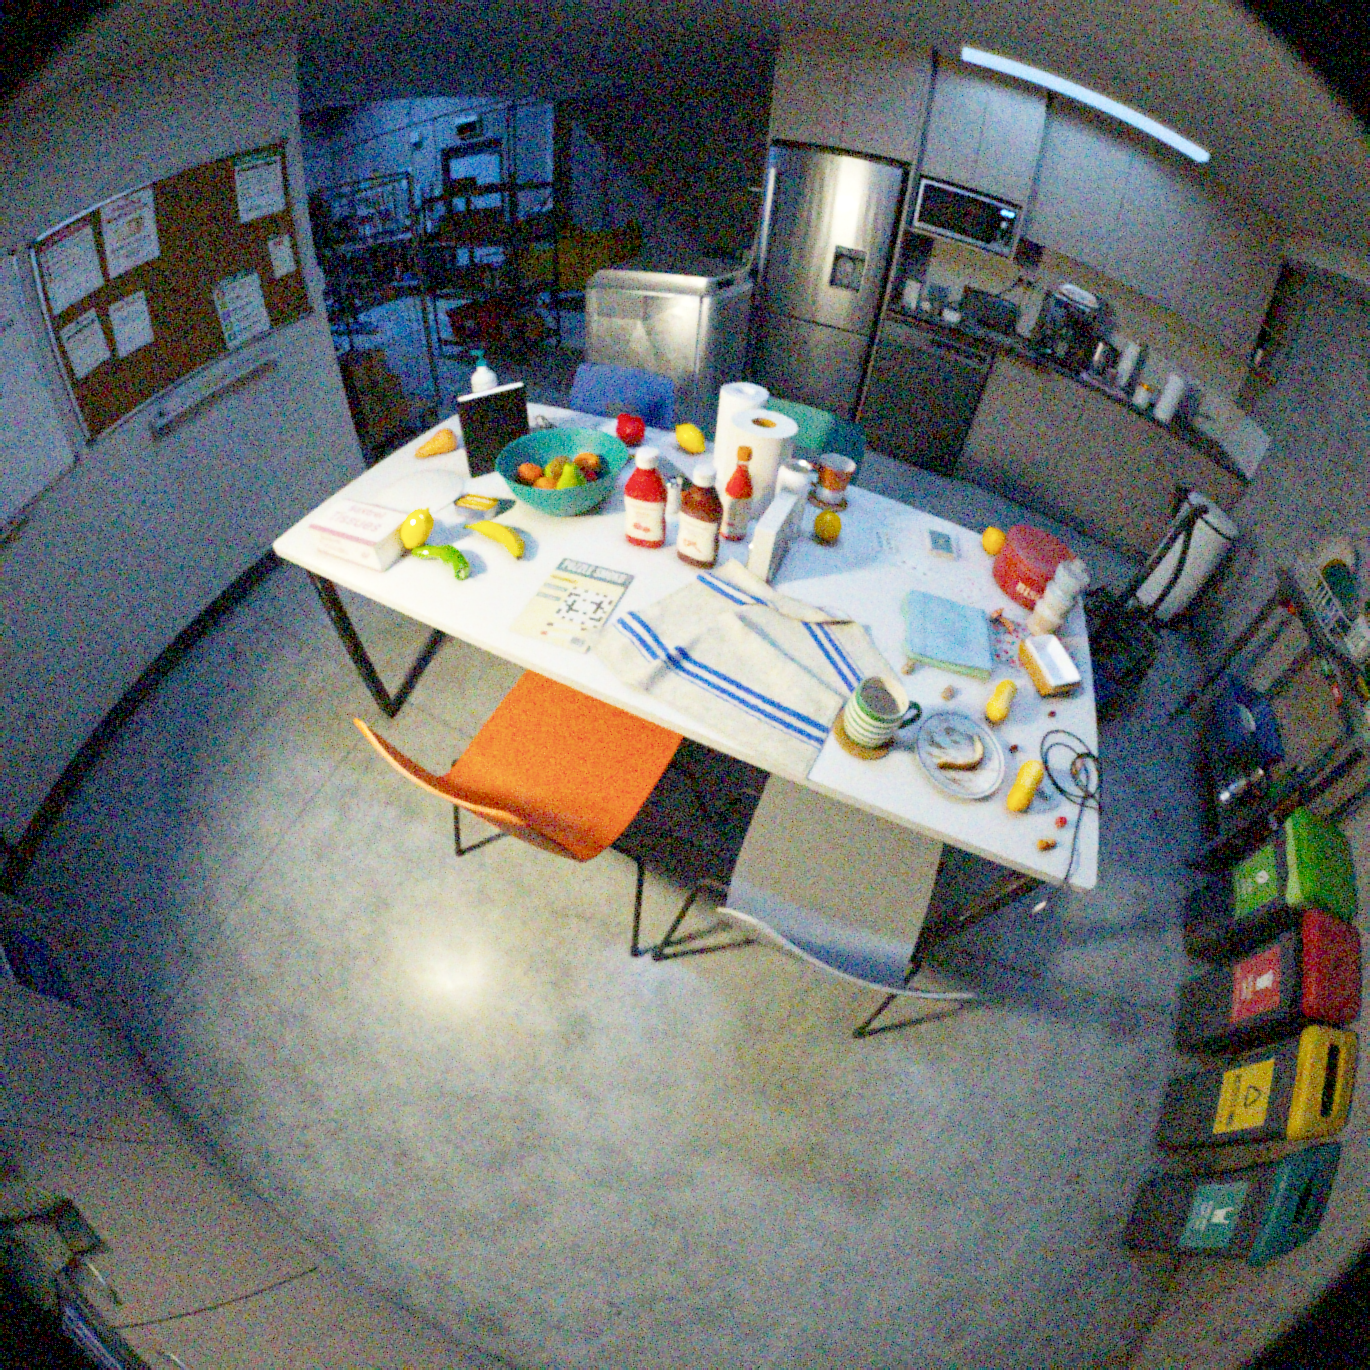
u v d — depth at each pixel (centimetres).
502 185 259.8
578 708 119.4
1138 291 183.4
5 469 71.3
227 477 168.1
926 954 128.7
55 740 120.1
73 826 122.5
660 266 209.4
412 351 397.9
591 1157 95.4
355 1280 61.4
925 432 270.8
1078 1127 91.9
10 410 63.9
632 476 96.9
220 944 113.3
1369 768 78.1
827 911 95.1
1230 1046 85.3
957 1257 73.3
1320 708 112.4
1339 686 79.5
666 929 132.5
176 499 149.0
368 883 132.6
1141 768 167.4
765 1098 106.2
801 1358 57.7
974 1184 87.0
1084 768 80.6
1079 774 78.9
